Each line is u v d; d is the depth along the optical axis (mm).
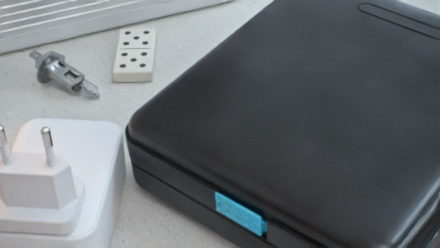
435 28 373
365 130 321
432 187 294
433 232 292
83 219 311
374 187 296
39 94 432
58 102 426
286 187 299
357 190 295
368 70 351
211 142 321
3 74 448
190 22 488
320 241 288
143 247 340
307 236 292
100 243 320
